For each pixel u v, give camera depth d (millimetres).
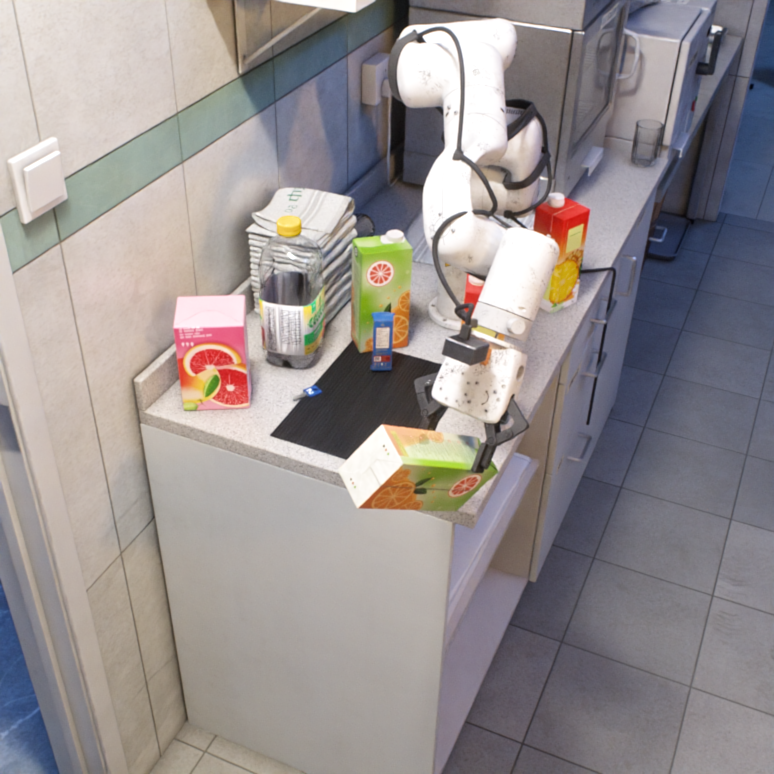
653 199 2546
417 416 1632
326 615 1730
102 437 1575
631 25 2462
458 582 1804
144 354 1624
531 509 2230
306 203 1823
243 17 1620
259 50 1629
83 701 1749
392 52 1391
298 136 1921
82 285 1429
